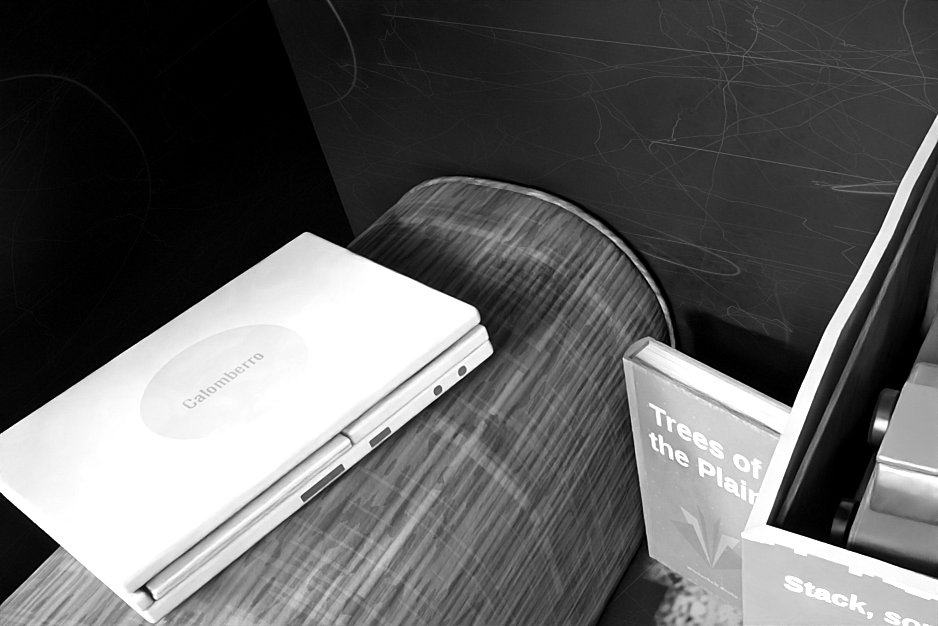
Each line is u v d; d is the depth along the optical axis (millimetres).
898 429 352
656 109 604
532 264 640
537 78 619
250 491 475
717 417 608
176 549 458
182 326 559
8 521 588
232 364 531
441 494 549
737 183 622
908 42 517
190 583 472
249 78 656
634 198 661
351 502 521
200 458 488
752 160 605
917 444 347
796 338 701
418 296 545
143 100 590
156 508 470
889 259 445
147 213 614
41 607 487
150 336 558
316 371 517
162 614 468
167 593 467
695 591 777
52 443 511
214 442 493
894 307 451
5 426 569
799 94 562
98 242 590
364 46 650
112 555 455
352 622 504
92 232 584
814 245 636
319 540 507
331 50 662
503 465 581
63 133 551
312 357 525
